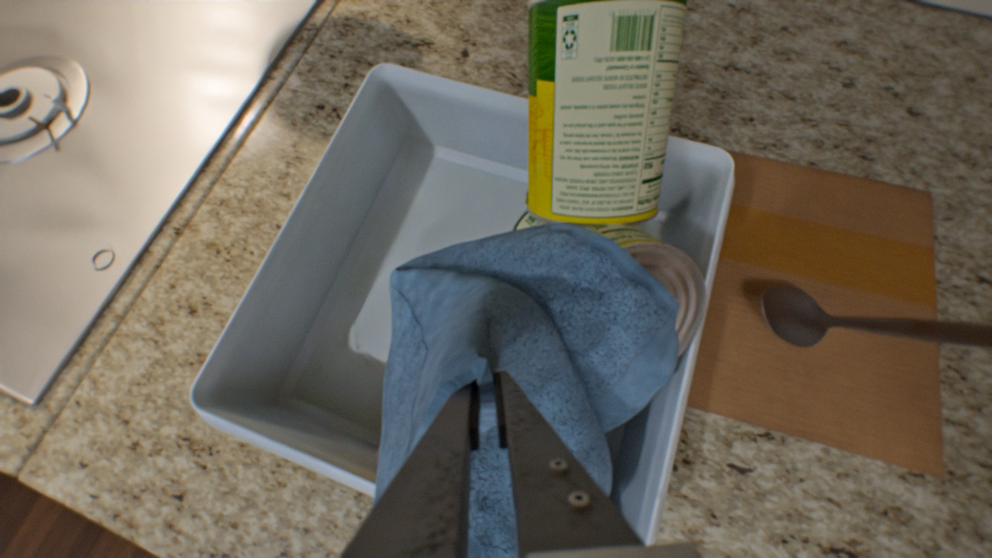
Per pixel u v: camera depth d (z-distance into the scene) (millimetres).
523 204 320
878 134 336
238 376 238
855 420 265
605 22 167
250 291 228
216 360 220
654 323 179
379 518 56
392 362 203
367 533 53
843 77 355
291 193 340
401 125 322
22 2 420
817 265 298
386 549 50
